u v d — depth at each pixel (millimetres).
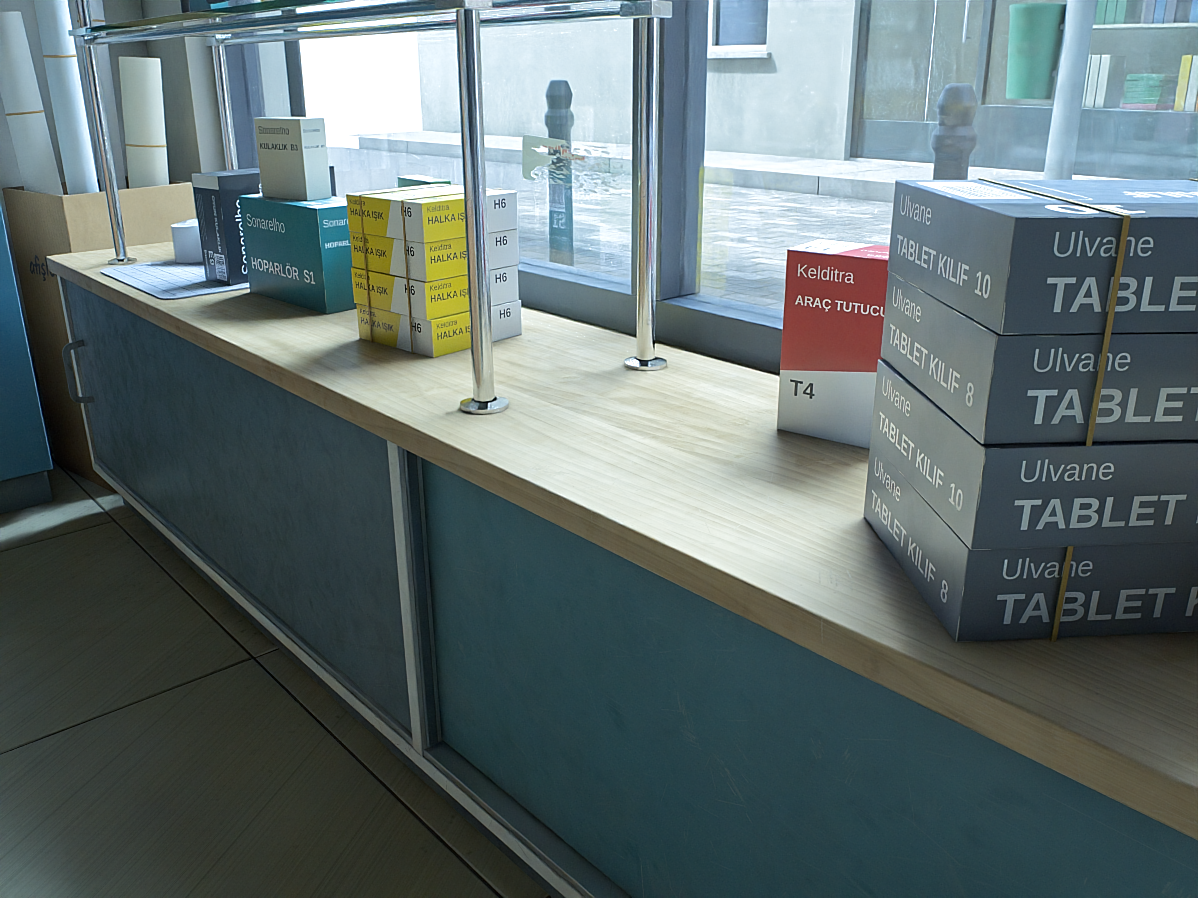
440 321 1039
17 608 1486
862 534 643
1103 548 505
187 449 1372
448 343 1054
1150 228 449
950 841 561
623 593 735
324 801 1091
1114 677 489
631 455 777
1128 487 491
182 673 1326
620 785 797
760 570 598
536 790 901
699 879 748
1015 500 489
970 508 497
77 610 1482
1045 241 448
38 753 1165
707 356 1119
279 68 2006
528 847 892
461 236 1033
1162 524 500
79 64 1954
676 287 1170
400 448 898
